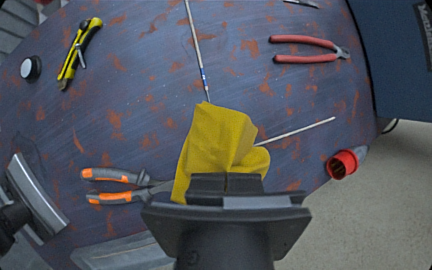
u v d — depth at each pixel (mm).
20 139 169
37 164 187
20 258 214
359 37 276
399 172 252
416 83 168
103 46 185
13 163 156
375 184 281
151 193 230
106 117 208
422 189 164
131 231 250
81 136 203
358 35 274
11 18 302
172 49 209
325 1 238
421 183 176
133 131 221
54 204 203
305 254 236
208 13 207
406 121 387
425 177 176
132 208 242
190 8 200
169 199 253
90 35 169
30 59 136
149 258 265
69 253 230
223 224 74
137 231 253
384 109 285
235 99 243
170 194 251
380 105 295
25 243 274
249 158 265
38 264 272
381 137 418
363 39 261
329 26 252
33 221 173
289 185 299
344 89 288
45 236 184
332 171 300
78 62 177
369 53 265
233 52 228
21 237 269
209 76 228
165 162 240
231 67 232
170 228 80
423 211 130
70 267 236
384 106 282
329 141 302
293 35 228
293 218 69
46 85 170
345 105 296
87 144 208
